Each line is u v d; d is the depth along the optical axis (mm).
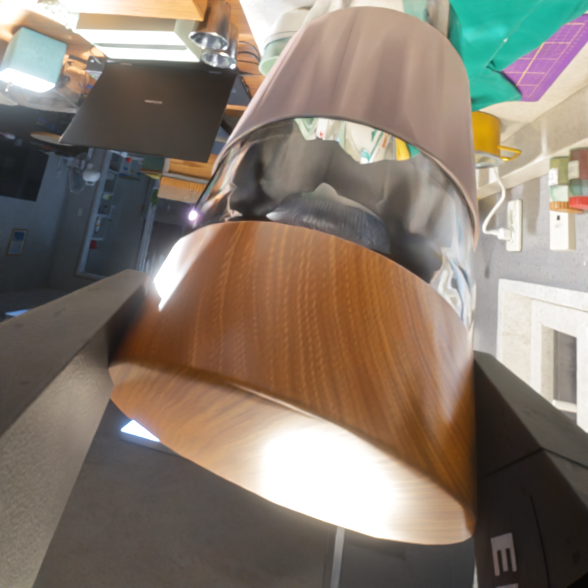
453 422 63
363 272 70
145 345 68
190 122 983
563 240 784
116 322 73
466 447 63
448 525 66
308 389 56
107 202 7749
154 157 3669
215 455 88
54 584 1359
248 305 66
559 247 795
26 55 1033
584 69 629
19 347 57
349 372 59
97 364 68
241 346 61
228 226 82
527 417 65
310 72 116
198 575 1511
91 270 7472
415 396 60
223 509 1910
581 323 753
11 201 5498
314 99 104
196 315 67
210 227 85
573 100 708
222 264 74
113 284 81
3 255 5461
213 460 92
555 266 827
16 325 62
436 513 64
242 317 64
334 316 64
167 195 2570
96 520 1706
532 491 58
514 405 68
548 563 51
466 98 131
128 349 70
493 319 1114
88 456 2151
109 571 1461
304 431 60
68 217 6579
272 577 1556
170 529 1726
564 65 623
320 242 73
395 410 57
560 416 67
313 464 69
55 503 62
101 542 1592
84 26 826
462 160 104
